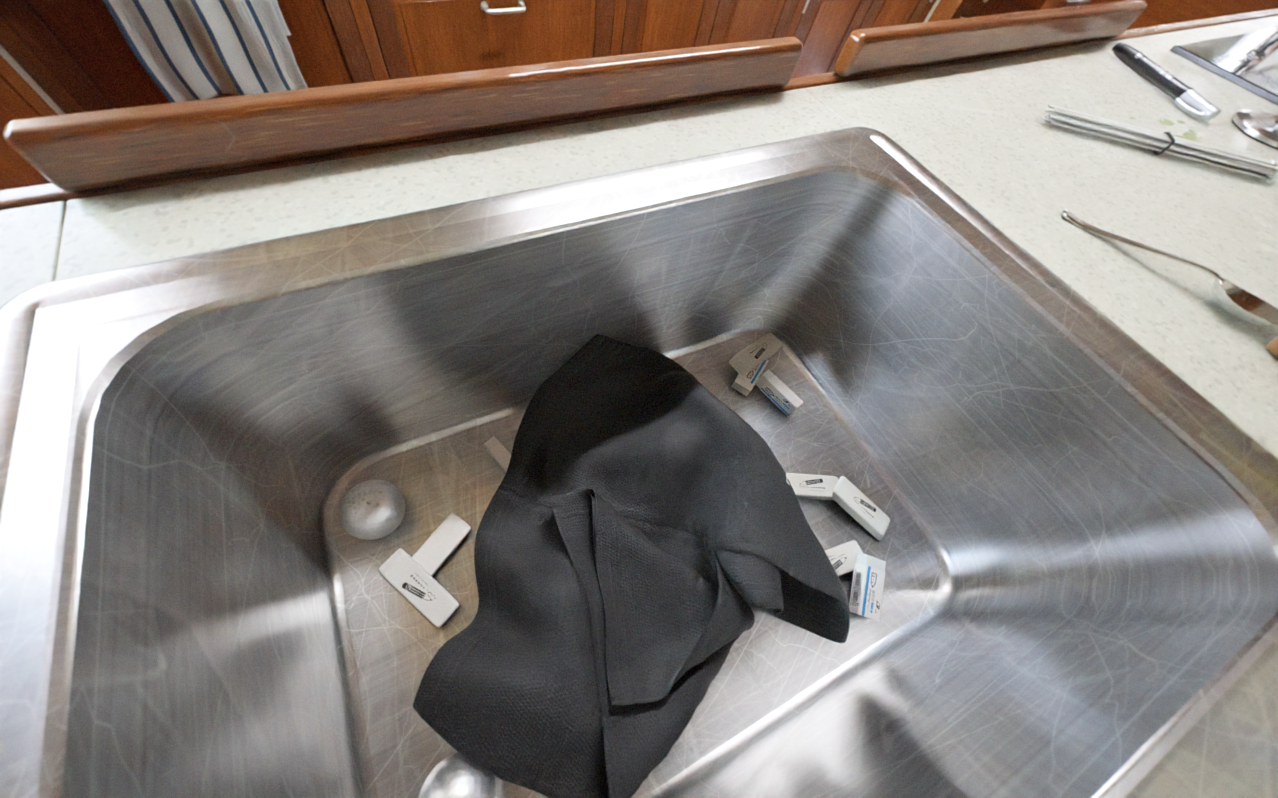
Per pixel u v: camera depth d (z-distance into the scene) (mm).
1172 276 293
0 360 178
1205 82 471
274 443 273
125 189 237
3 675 132
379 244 233
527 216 255
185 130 225
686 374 383
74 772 128
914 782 188
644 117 325
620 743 252
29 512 154
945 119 370
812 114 352
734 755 274
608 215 264
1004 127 374
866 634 322
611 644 277
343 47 1021
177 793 153
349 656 283
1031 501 293
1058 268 285
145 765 146
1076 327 255
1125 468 247
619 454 342
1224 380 249
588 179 275
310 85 1056
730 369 429
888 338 350
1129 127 371
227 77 931
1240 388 247
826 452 394
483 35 1118
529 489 339
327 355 254
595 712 251
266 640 222
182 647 176
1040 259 288
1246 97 461
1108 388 244
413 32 1054
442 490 343
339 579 305
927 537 364
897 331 342
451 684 247
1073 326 255
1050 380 266
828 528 359
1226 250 315
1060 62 458
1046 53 466
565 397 387
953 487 338
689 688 276
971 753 188
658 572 308
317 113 243
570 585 280
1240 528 212
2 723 126
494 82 268
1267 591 195
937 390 328
